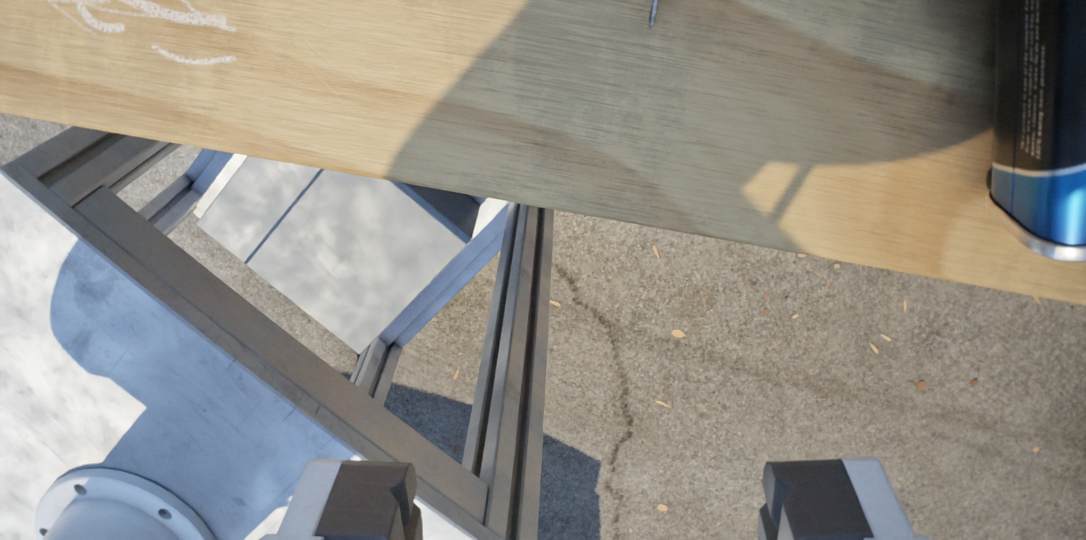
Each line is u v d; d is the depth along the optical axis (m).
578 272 1.209
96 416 0.462
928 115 0.230
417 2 0.237
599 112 0.242
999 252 0.242
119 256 0.430
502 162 0.251
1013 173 0.209
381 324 0.989
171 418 0.455
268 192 0.943
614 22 0.232
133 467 0.473
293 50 0.246
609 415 1.294
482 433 0.589
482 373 0.668
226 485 0.469
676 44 0.232
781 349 1.215
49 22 0.252
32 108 0.264
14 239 0.425
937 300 1.156
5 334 0.449
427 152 0.253
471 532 0.463
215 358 0.435
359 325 0.993
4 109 0.266
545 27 0.235
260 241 0.968
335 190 0.932
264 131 0.257
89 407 0.461
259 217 0.956
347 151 0.256
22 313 0.442
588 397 1.286
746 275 1.179
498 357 0.664
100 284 0.428
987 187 0.235
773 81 0.232
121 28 0.250
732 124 0.238
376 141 0.254
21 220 0.419
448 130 0.250
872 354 1.201
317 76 0.248
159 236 0.468
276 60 0.248
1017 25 0.195
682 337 1.228
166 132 0.261
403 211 0.931
